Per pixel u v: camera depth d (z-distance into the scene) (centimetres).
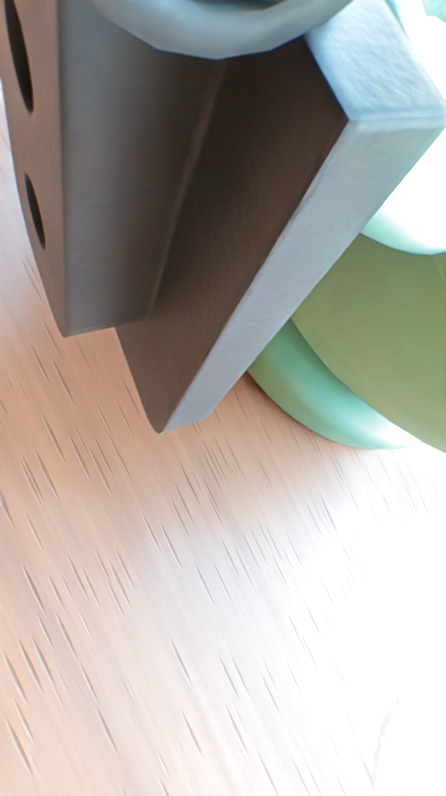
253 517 8.9
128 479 7.7
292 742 8.2
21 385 7.0
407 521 11.7
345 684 9.2
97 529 7.2
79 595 6.8
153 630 7.3
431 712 10.4
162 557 7.7
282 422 10.0
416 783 9.7
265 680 8.2
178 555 7.8
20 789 5.8
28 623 6.3
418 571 11.4
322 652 9.1
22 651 6.2
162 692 7.1
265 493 9.3
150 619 7.3
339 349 6.8
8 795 5.7
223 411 9.2
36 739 6.0
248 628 8.3
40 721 6.1
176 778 6.9
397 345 5.6
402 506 11.7
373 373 6.5
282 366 8.8
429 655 10.9
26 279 7.5
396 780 9.4
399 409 6.8
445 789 10.1
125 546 7.4
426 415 6.4
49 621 6.5
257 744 7.8
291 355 8.8
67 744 6.2
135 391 8.1
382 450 11.8
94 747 6.4
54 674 6.3
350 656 9.5
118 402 7.9
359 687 9.4
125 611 7.1
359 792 8.8
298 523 9.6
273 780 7.8
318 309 6.5
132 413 8.0
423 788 9.7
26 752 5.9
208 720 7.4
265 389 9.5
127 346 5.1
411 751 9.8
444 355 5.3
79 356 7.7
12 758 5.8
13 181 7.8
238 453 9.1
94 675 6.6
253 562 8.7
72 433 7.3
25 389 7.1
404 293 5.1
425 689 10.5
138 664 7.0
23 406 7.0
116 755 6.5
